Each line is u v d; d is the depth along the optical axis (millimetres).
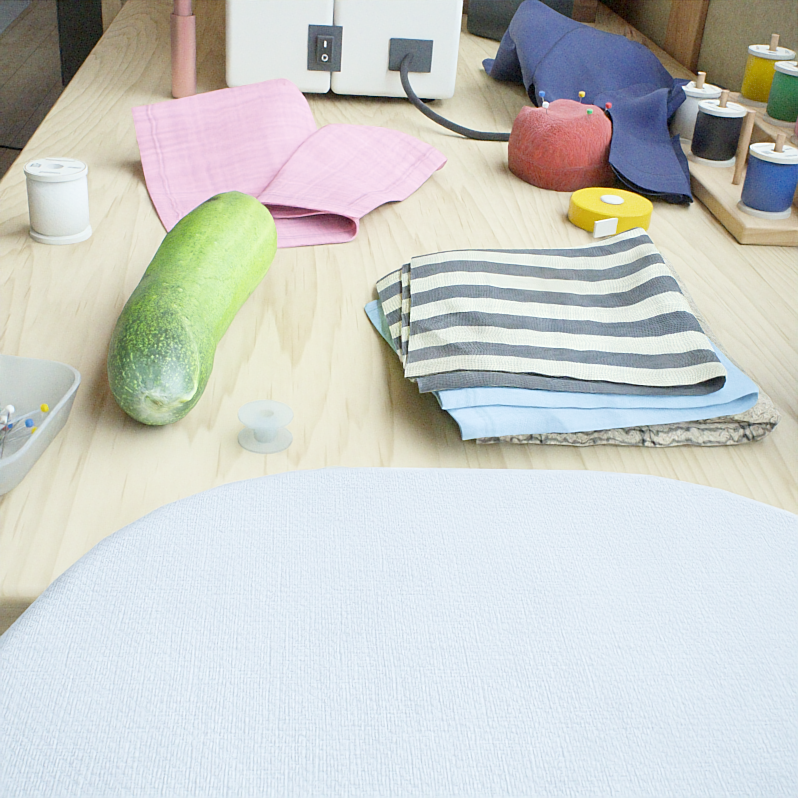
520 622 216
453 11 811
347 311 522
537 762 185
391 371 473
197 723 187
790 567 238
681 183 683
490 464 415
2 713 186
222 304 456
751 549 242
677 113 767
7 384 440
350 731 188
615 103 774
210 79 878
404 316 490
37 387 440
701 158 731
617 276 517
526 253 541
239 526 236
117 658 199
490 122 827
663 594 227
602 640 213
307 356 479
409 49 820
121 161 688
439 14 812
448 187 689
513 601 221
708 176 709
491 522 244
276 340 490
